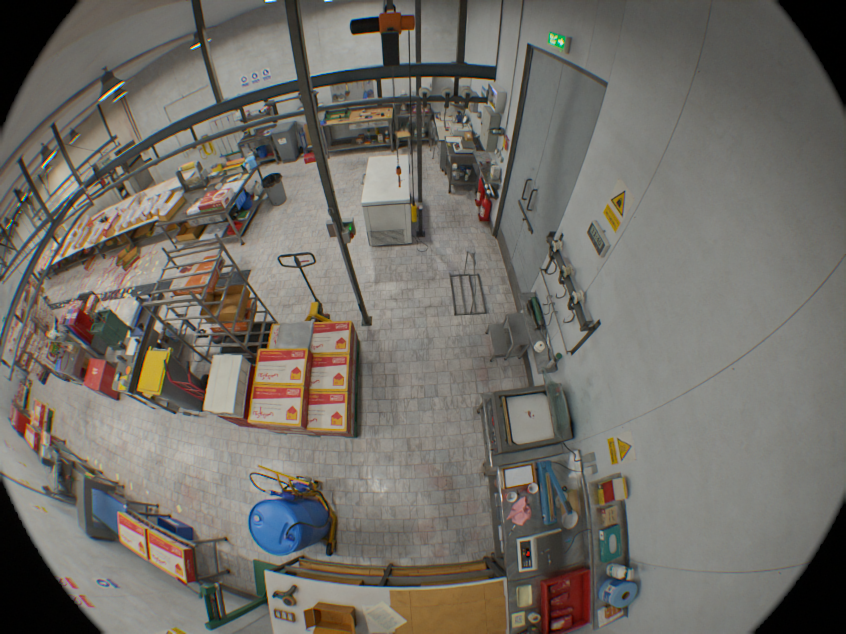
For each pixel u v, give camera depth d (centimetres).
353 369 312.4
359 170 577.4
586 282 200.7
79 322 277.7
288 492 201.2
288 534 163.9
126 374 223.7
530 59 227.1
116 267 450.8
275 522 168.3
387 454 287.3
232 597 148.2
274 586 137.6
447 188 536.5
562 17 141.0
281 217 498.0
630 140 125.1
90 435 228.4
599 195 169.9
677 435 101.0
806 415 27.4
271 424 238.3
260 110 511.7
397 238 440.3
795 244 37.3
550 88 210.0
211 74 148.0
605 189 161.7
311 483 241.9
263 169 610.8
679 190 97.7
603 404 176.2
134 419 270.1
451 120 564.7
